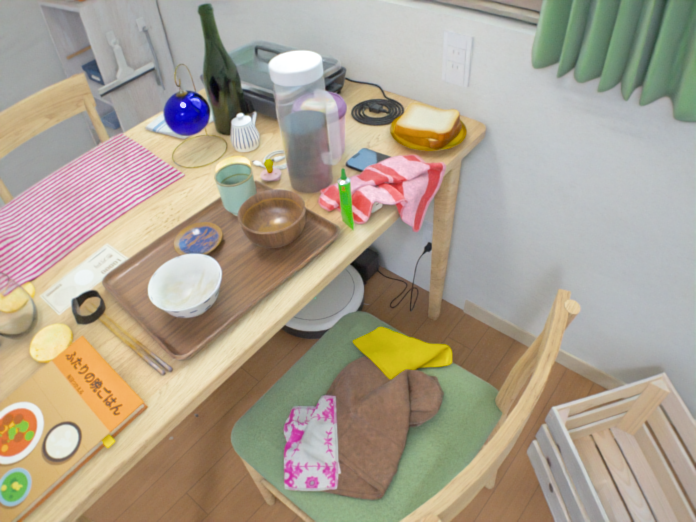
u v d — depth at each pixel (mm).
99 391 662
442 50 1078
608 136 944
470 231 1377
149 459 1311
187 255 773
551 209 1150
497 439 535
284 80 792
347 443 863
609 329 1246
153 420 646
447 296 1629
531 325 1443
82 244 908
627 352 1248
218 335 734
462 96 1122
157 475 1278
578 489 983
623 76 828
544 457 1233
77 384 671
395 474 826
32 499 550
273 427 901
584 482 952
